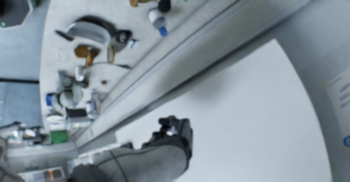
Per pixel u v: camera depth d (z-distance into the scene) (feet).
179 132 0.559
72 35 1.408
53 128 4.574
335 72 0.867
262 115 0.659
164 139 0.481
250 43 1.542
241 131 0.726
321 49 0.970
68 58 1.849
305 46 1.101
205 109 0.885
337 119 0.815
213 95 0.857
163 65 2.292
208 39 1.793
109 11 1.482
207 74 1.910
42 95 2.313
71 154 6.180
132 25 1.870
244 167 0.683
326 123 0.907
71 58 1.885
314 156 0.433
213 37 1.747
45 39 1.308
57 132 4.991
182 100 1.003
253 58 0.708
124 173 0.342
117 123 3.191
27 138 3.800
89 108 3.495
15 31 2.565
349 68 0.735
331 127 0.857
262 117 0.658
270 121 0.627
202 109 0.899
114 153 0.375
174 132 0.748
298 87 0.541
